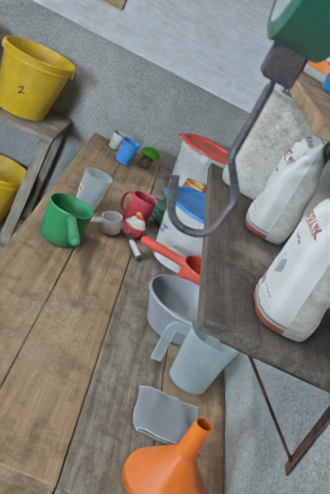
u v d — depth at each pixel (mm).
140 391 1338
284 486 1001
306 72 1256
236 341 901
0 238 2697
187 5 2607
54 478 1049
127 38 2676
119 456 1160
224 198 1406
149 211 2043
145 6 2619
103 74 2743
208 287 981
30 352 1293
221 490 1209
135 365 1422
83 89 2775
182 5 2608
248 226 1299
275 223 1267
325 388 923
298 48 465
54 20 2666
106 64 2725
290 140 1442
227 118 2783
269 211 1259
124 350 1451
